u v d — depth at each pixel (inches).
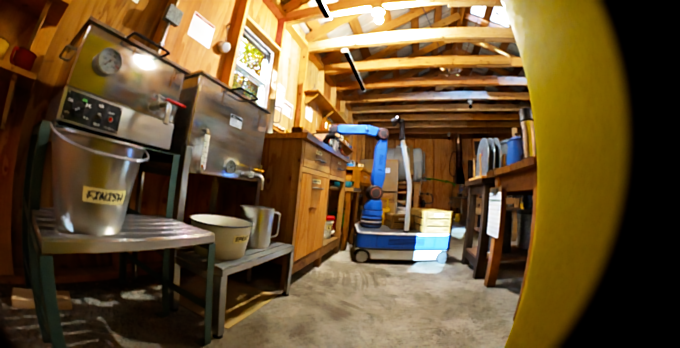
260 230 40.46
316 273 58.42
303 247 53.47
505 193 42.06
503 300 29.69
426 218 67.35
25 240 20.35
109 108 23.95
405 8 119.06
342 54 134.60
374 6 78.23
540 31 8.53
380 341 25.90
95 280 30.41
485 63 94.27
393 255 66.71
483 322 24.56
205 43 61.73
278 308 37.12
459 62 101.49
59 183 14.09
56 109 19.13
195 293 37.75
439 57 107.24
